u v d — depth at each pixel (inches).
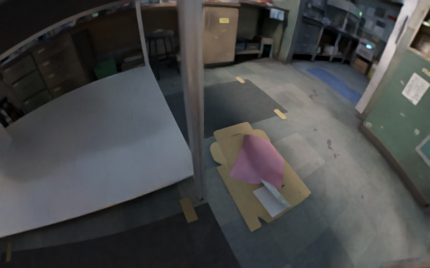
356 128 43.93
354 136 40.94
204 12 46.93
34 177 18.45
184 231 23.93
